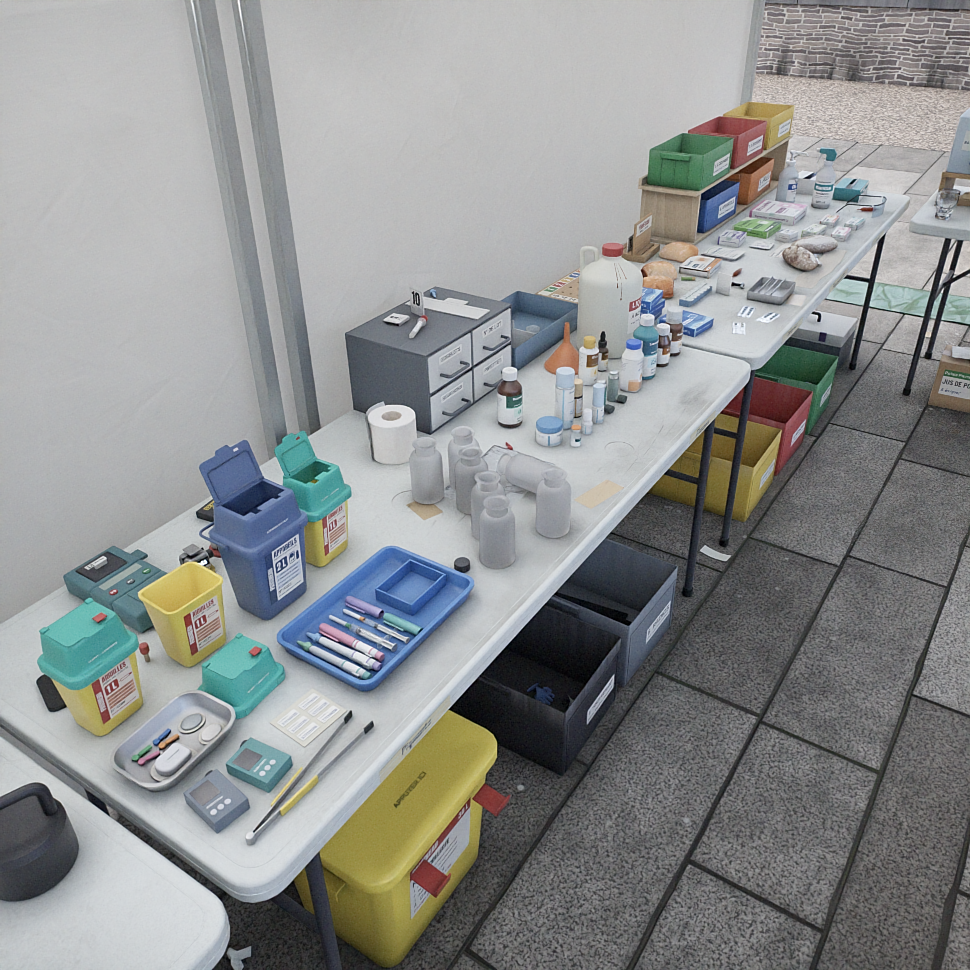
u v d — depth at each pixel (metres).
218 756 1.305
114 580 1.588
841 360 3.978
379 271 2.322
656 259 3.086
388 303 2.391
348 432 2.106
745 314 2.657
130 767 1.290
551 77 2.756
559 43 2.738
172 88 1.687
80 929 1.090
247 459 1.505
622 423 2.117
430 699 1.390
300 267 2.067
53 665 1.273
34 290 1.580
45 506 1.717
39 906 1.117
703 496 2.506
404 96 2.211
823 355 3.627
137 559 1.640
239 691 1.357
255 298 1.912
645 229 3.088
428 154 2.357
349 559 1.694
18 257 1.541
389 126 2.197
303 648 1.473
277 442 2.099
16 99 1.449
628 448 2.019
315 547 1.638
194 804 1.211
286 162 1.946
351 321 2.279
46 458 1.690
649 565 2.540
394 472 1.952
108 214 1.655
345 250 2.188
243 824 1.208
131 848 1.181
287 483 1.591
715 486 3.017
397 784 1.725
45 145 1.517
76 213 1.604
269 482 1.520
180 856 1.204
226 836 1.193
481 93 2.479
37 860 1.101
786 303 2.723
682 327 2.386
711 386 2.269
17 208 1.516
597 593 2.715
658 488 3.152
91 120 1.572
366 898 1.621
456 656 1.468
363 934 1.735
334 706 1.378
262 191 1.889
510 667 2.464
